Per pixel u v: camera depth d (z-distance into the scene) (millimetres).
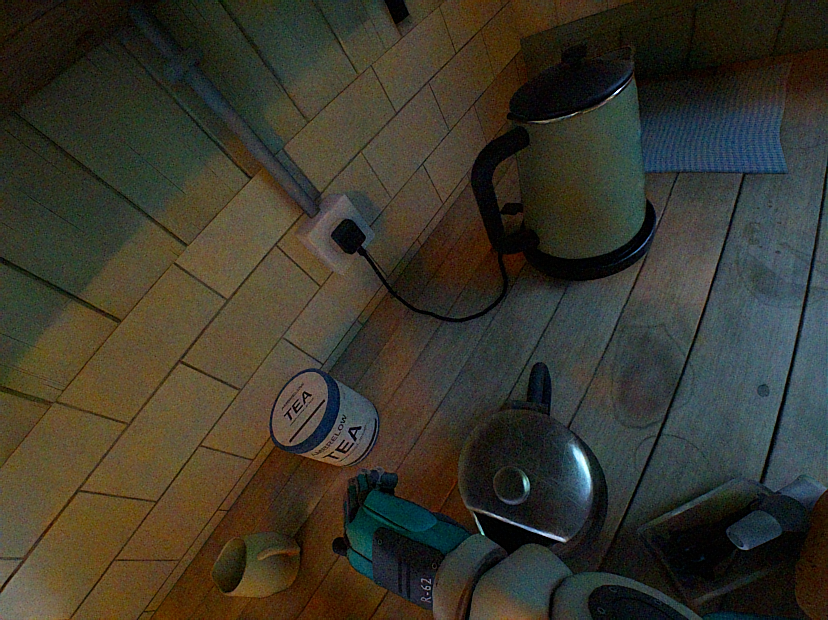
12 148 227
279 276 424
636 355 302
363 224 440
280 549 312
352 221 400
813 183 292
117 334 310
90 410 309
